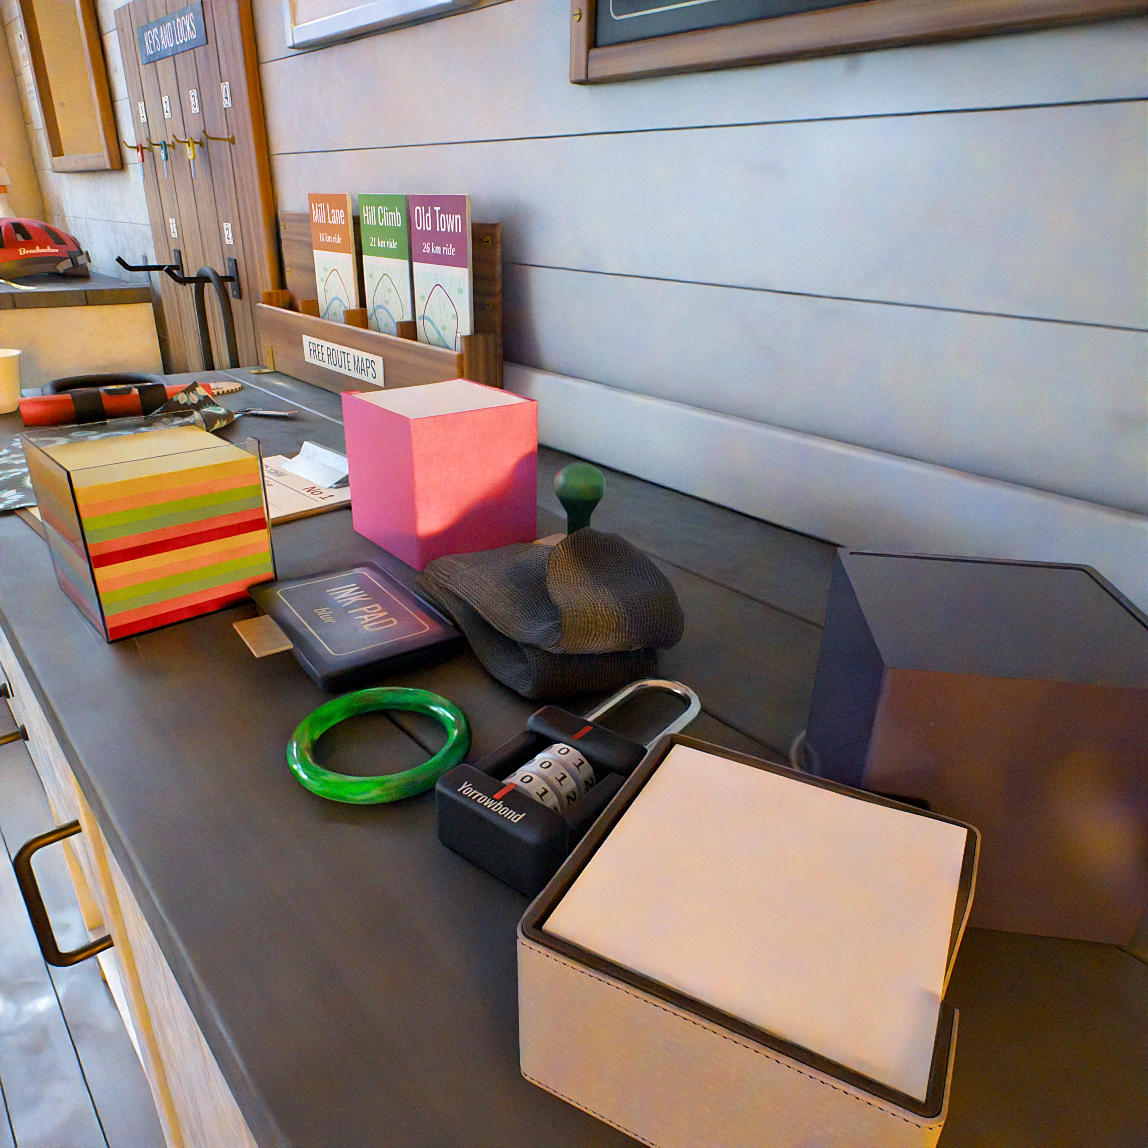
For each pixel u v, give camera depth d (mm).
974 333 497
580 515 499
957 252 493
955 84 470
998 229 473
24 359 1555
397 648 408
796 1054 175
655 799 252
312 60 992
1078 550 464
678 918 210
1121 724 237
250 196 1174
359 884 286
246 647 435
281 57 1048
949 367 514
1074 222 444
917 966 198
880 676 245
